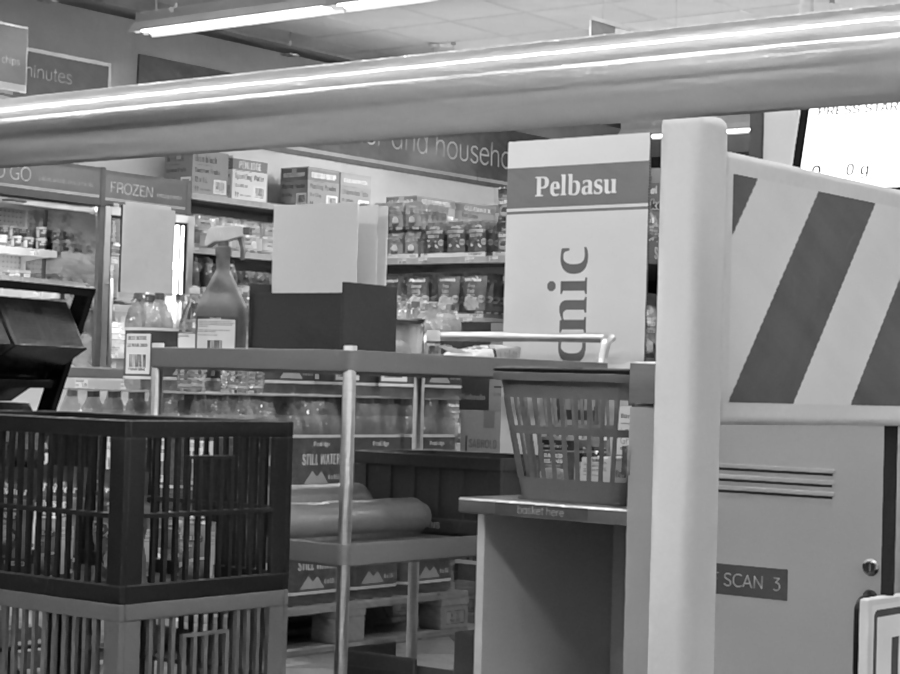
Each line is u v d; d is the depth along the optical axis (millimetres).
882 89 610
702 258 1234
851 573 3017
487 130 715
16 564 3241
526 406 3608
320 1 10436
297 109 756
